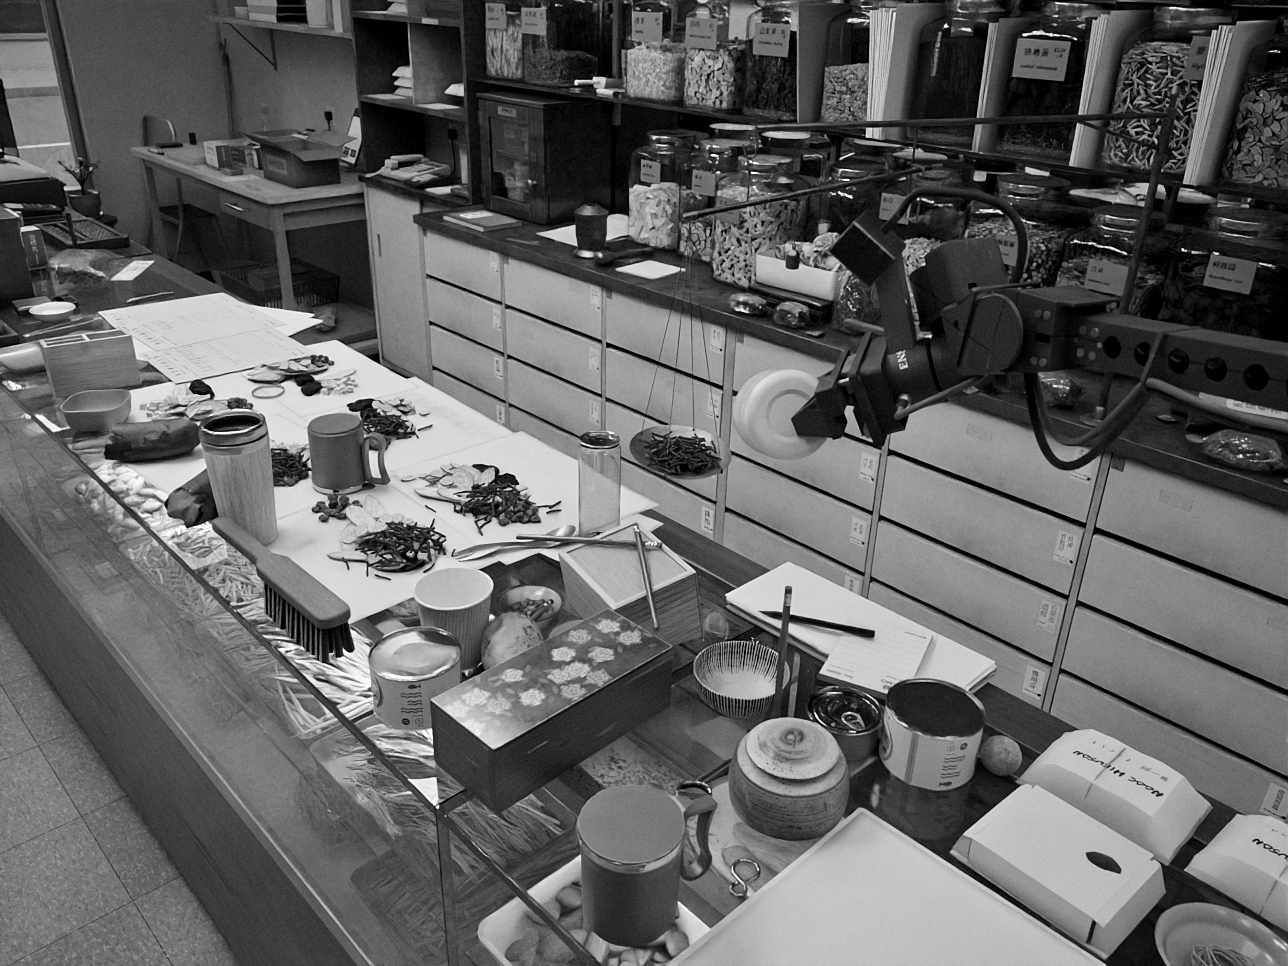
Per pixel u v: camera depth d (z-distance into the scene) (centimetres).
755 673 117.6
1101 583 209.1
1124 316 72.7
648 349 289.3
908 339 87.1
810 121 260.9
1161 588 200.2
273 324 228.1
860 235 83.2
